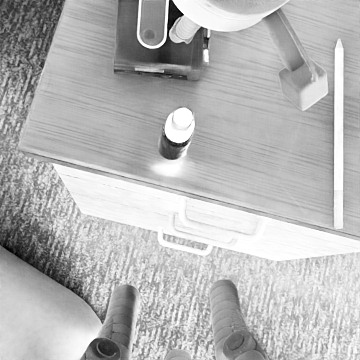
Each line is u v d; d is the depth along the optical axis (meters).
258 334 1.253
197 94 0.567
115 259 1.238
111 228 1.250
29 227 1.223
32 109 0.538
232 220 0.768
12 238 1.213
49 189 1.246
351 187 0.572
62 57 0.552
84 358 0.227
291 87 0.368
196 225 0.667
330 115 0.585
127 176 0.542
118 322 0.249
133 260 1.243
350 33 0.609
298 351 1.260
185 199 0.669
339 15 0.611
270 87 0.581
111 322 0.249
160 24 0.557
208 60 0.556
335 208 0.559
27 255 1.211
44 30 1.320
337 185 0.562
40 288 1.054
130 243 1.250
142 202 0.798
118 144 0.543
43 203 1.238
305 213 0.559
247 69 0.581
